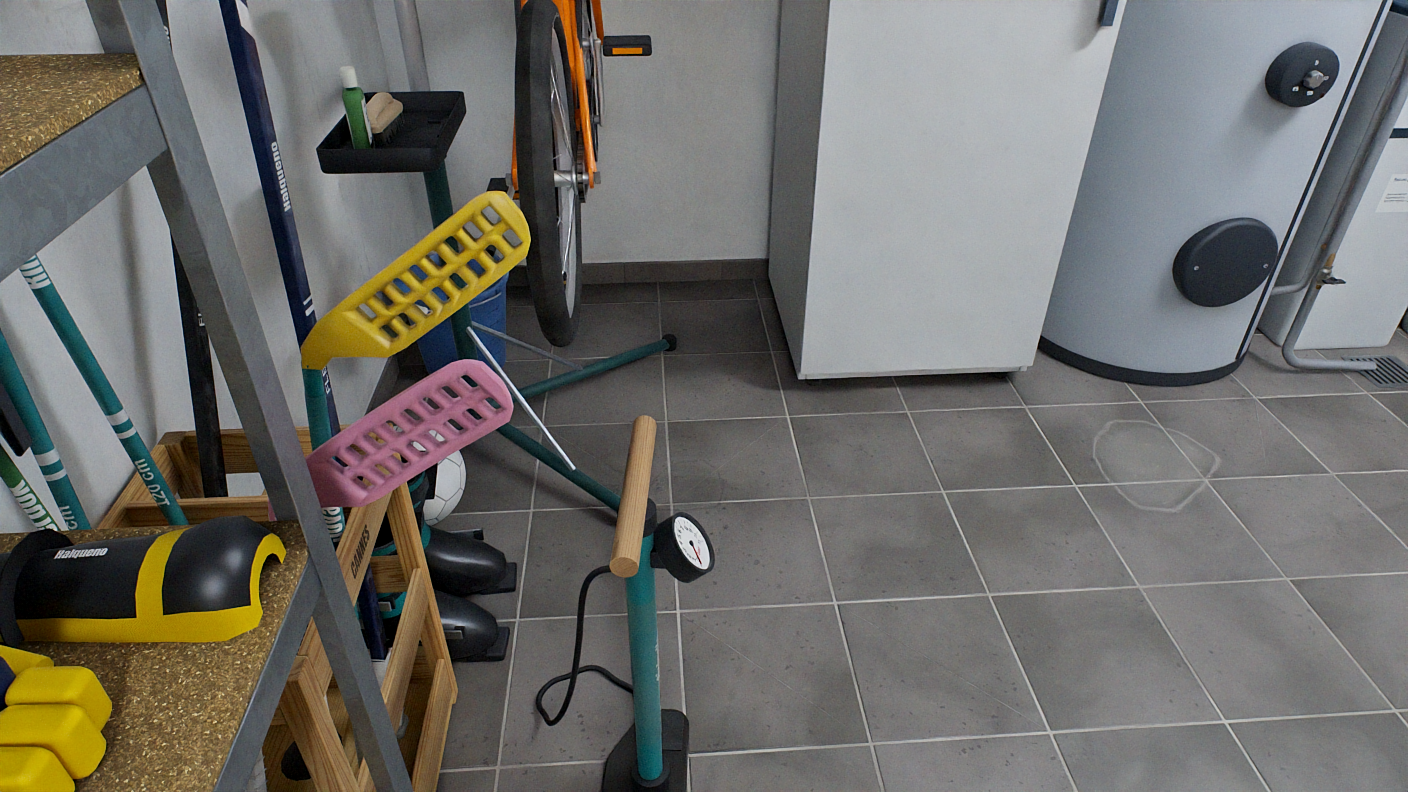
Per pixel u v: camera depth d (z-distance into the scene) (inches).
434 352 88.32
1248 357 95.58
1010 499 76.59
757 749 56.82
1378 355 95.78
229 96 57.19
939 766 55.85
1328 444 83.12
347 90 52.19
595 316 102.35
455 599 61.99
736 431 84.41
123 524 41.92
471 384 77.89
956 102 73.00
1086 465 80.42
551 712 58.96
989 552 71.33
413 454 31.52
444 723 56.16
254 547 23.24
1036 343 87.36
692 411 87.07
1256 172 77.79
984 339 86.64
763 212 105.37
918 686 60.77
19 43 37.91
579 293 58.10
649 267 108.01
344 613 27.89
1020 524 74.02
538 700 59.17
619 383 91.04
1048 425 85.38
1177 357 88.81
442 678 56.09
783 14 89.18
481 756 56.30
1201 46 73.55
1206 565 70.24
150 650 22.37
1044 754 56.56
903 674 61.58
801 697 60.01
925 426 85.18
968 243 80.51
